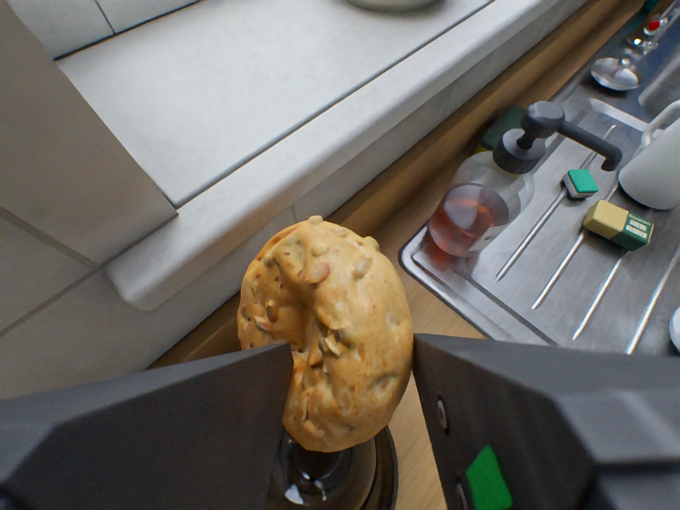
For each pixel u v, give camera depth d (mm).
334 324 88
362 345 85
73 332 134
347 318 87
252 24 214
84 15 188
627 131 432
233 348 251
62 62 192
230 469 60
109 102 173
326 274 93
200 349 207
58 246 105
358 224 283
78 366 150
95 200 104
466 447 50
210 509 52
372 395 85
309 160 153
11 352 117
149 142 158
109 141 96
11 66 70
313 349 106
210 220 135
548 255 335
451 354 54
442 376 63
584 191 358
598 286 318
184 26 213
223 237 136
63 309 123
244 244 189
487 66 306
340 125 165
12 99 73
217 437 57
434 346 68
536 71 425
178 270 128
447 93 274
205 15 220
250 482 69
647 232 322
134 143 157
